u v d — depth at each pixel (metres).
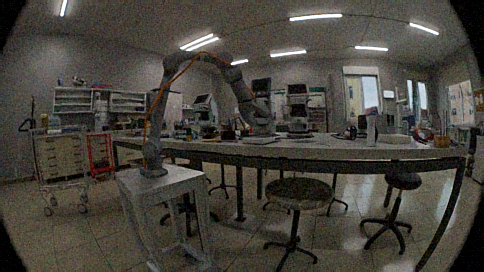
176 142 0.840
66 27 1.180
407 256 0.327
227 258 0.804
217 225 1.197
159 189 0.437
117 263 0.555
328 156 0.483
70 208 0.900
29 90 0.829
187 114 5.201
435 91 2.085
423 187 0.948
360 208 1.140
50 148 1.252
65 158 1.541
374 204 1.121
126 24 2.163
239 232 1.096
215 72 6.311
